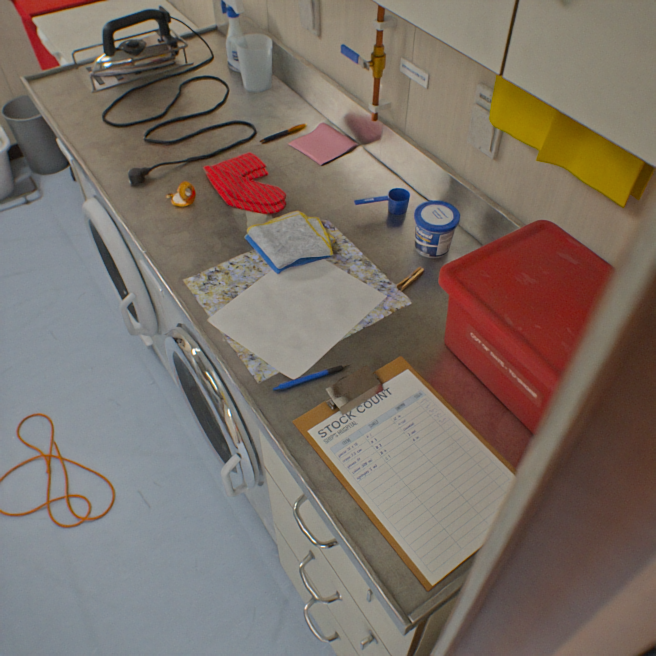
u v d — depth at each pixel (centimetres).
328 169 146.1
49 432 204.9
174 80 172.4
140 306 177.0
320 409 102.3
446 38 74.0
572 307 95.4
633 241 17.4
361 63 129.2
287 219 130.3
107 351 227.2
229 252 127.1
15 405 211.7
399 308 117.4
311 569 133.7
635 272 15.9
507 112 99.2
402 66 129.7
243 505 189.0
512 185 118.1
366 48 137.9
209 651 162.7
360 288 120.6
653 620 25.7
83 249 262.7
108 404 212.3
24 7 209.1
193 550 179.9
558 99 64.4
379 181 143.2
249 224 132.8
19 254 260.4
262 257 125.3
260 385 105.6
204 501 189.8
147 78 173.0
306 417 101.2
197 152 150.0
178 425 207.2
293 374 106.7
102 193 137.4
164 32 174.6
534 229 106.8
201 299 118.4
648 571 22.8
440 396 104.2
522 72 66.8
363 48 138.8
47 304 242.1
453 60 117.1
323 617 147.5
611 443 21.4
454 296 98.2
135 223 132.8
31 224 272.9
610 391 20.3
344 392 102.8
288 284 121.1
